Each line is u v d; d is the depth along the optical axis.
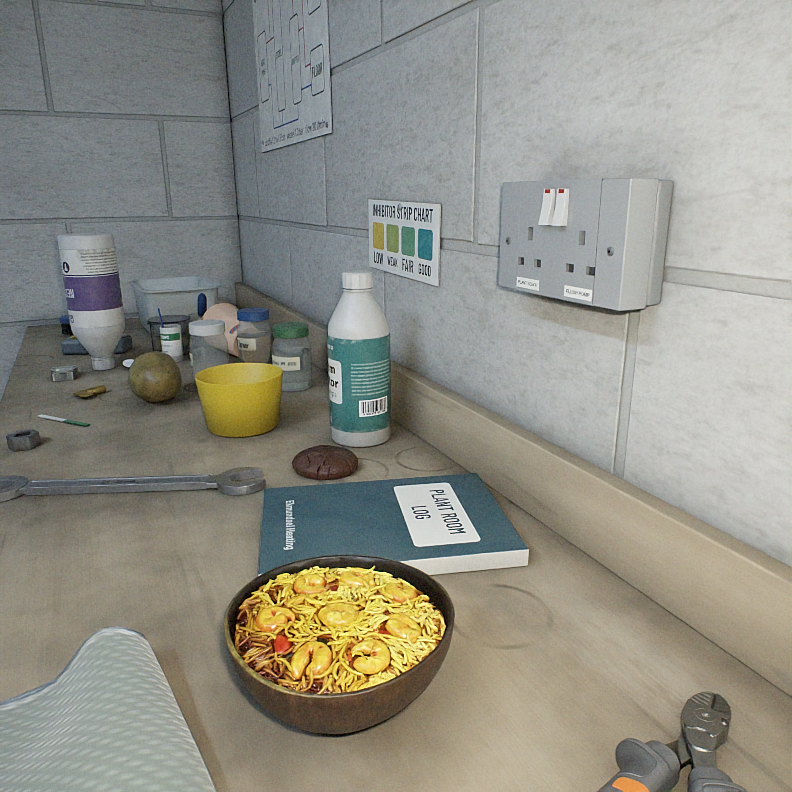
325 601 0.382
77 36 1.406
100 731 0.327
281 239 1.316
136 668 0.372
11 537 0.572
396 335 0.873
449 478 0.645
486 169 0.635
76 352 1.222
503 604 0.474
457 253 0.703
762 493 0.408
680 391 0.456
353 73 0.890
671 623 0.451
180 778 0.313
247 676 0.332
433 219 0.735
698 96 0.414
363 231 0.935
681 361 0.452
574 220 0.472
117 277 1.088
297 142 1.139
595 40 0.486
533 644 0.431
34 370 1.120
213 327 0.985
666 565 0.459
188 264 1.623
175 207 1.577
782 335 0.383
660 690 0.391
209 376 0.847
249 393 0.780
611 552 0.509
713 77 0.403
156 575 0.513
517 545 0.522
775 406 0.393
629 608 0.468
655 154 0.450
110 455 0.751
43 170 1.443
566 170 0.533
